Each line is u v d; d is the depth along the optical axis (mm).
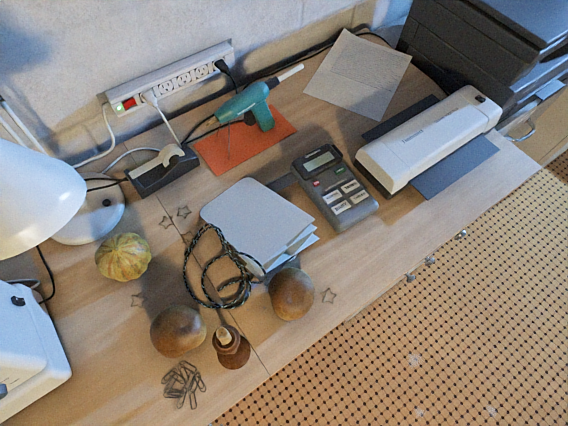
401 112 877
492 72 872
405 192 805
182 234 744
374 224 765
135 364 626
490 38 839
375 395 1267
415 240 749
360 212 738
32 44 623
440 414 1243
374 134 842
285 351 641
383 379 1292
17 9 574
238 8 812
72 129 792
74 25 640
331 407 1247
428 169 800
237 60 925
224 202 770
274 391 1267
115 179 782
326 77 972
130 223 755
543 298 1445
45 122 743
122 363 626
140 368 623
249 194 768
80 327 653
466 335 1371
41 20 605
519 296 1447
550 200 1665
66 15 621
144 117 885
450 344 1354
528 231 1587
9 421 582
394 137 786
